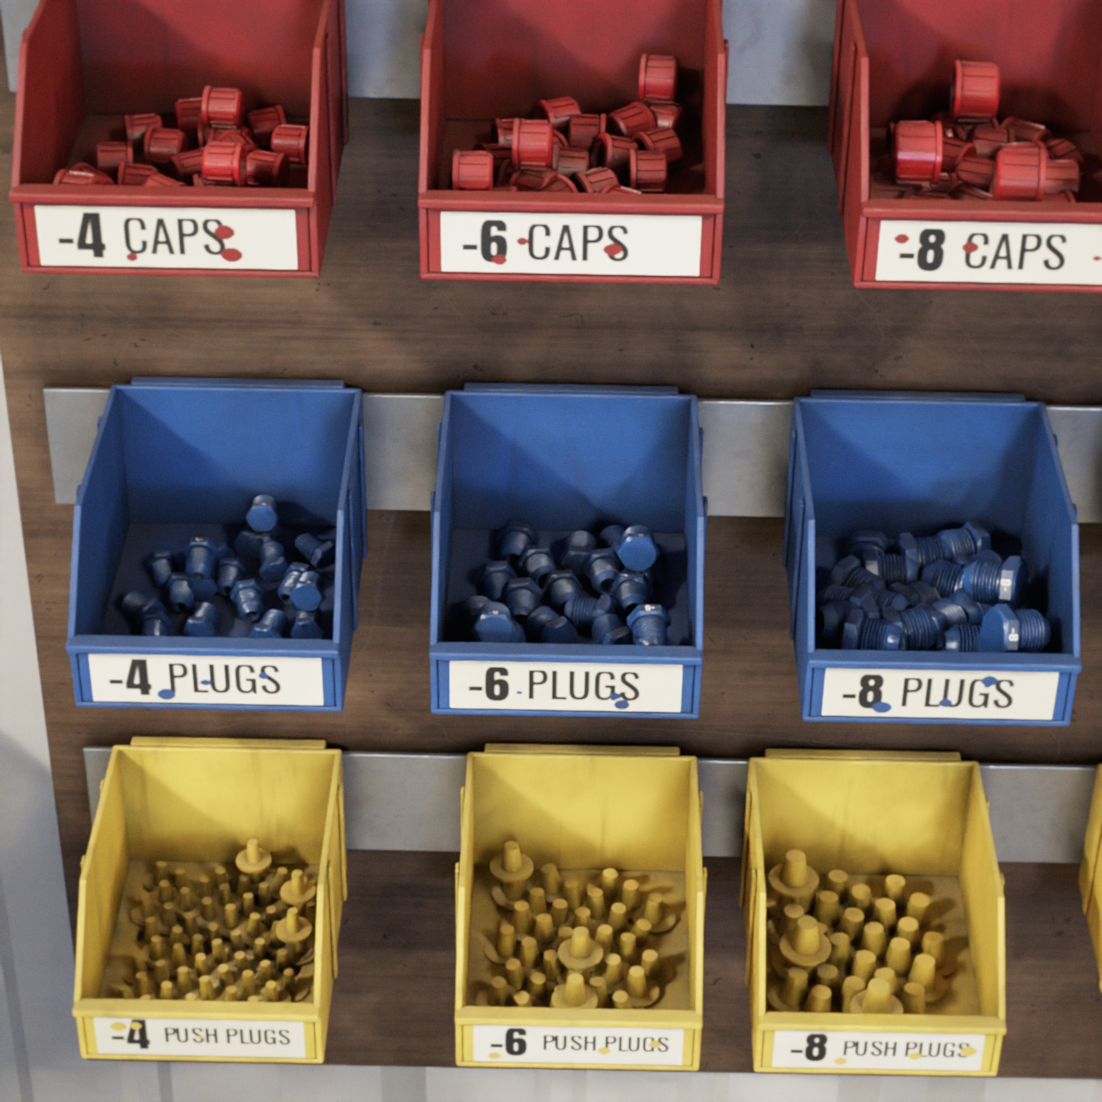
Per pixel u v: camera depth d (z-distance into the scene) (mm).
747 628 1209
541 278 945
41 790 1297
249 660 1042
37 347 1131
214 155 962
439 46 992
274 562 1121
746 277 1107
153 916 1239
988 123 1022
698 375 1134
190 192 924
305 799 1251
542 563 1121
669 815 1254
